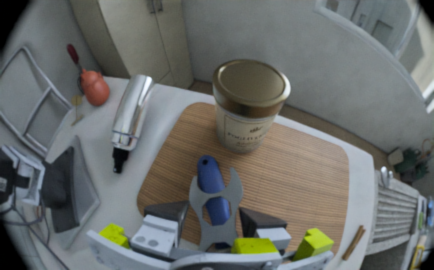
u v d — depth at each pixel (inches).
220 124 6.32
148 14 22.52
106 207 5.78
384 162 40.79
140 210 5.90
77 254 3.13
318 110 51.16
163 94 10.35
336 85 37.29
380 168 39.44
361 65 25.32
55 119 18.16
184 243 5.33
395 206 5.39
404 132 26.47
